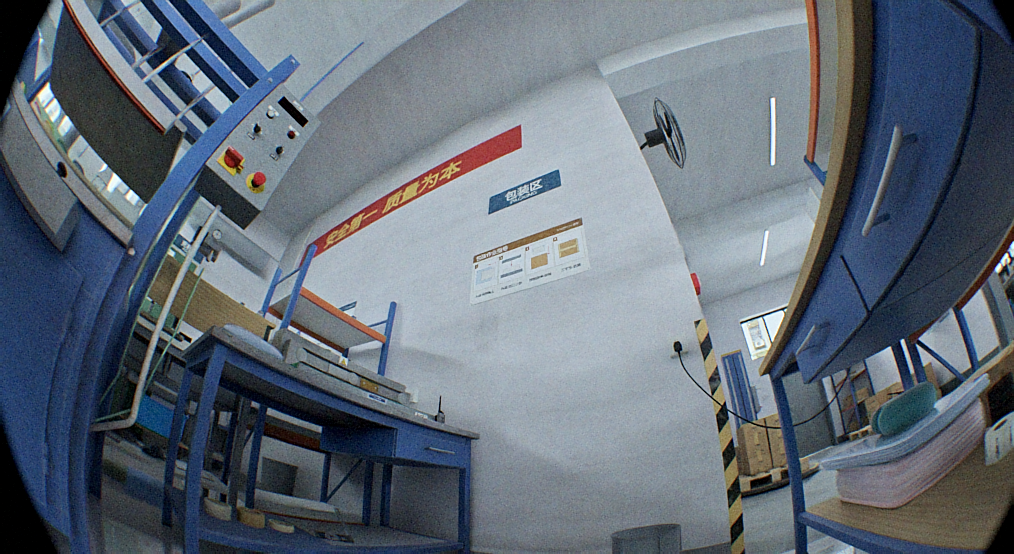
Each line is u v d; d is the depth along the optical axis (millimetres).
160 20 483
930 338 2004
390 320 2387
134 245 375
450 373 1937
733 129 3647
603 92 2760
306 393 888
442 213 2890
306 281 3760
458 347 2014
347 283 3131
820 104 1071
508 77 3279
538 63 3148
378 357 2324
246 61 691
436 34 2829
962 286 302
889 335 445
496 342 1901
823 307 500
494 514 1355
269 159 763
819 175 1265
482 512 1384
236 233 3842
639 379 1415
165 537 379
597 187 2161
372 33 2382
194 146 540
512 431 1565
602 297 1729
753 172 4184
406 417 1201
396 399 1724
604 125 2485
